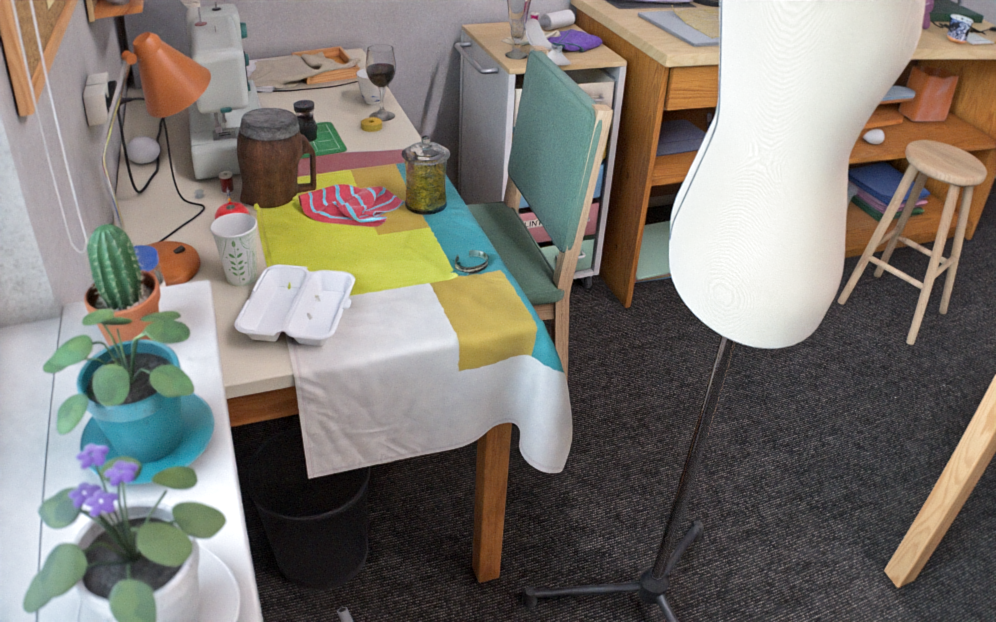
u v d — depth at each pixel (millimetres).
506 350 1321
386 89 2120
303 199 1570
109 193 1257
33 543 686
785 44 835
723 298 1025
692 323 2582
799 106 872
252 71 2130
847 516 1944
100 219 1397
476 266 1423
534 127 1918
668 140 2602
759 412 2253
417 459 2065
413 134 1893
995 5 3191
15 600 634
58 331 939
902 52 816
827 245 977
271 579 1743
